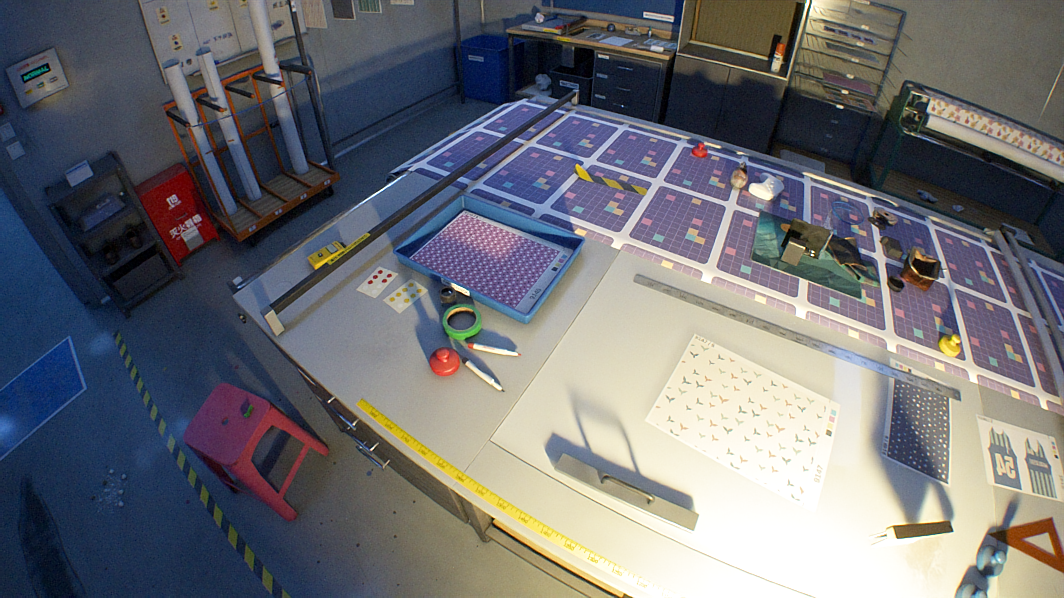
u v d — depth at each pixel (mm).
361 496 1414
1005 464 588
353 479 1468
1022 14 1839
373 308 1111
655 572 591
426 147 3726
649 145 1871
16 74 1326
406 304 1125
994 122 2089
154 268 2179
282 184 2976
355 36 3357
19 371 1579
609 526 668
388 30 3639
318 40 3066
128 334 1941
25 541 894
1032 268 1108
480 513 1043
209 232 2579
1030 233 2215
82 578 885
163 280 2229
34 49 1407
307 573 1146
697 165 1728
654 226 1395
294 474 1339
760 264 1232
